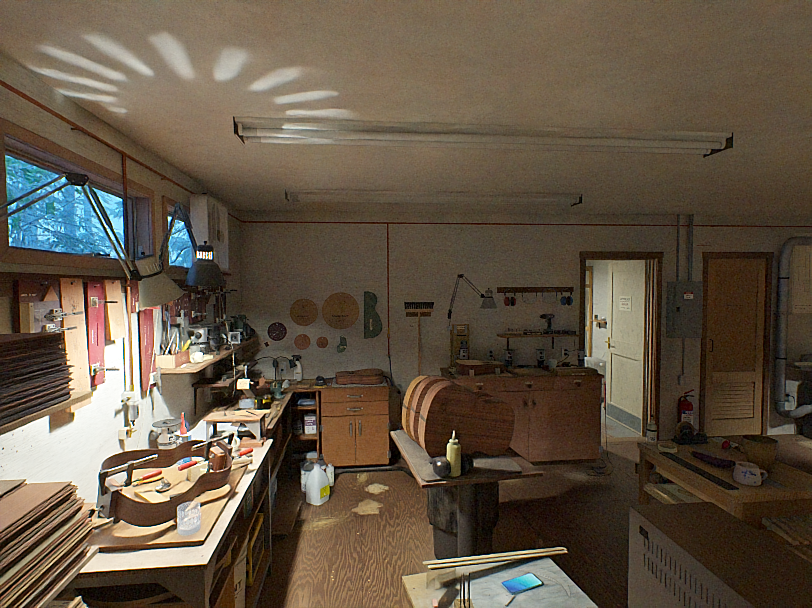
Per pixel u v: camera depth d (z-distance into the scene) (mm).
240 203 4150
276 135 2092
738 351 5170
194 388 3205
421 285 4734
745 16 1300
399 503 3640
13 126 1507
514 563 2090
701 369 5097
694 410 5127
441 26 1341
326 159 2733
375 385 4272
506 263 4820
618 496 3737
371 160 2761
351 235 4635
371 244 4660
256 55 1502
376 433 4249
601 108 1970
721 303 5121
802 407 4983
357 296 4669
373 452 4254
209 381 3250
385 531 3225
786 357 5095
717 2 1235
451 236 4745
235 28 1344
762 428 5217
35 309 1570
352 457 4235
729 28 1360
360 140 2217
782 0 1228
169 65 1566
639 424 5254
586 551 2968
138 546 1629
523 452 4288
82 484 1890
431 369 4785
